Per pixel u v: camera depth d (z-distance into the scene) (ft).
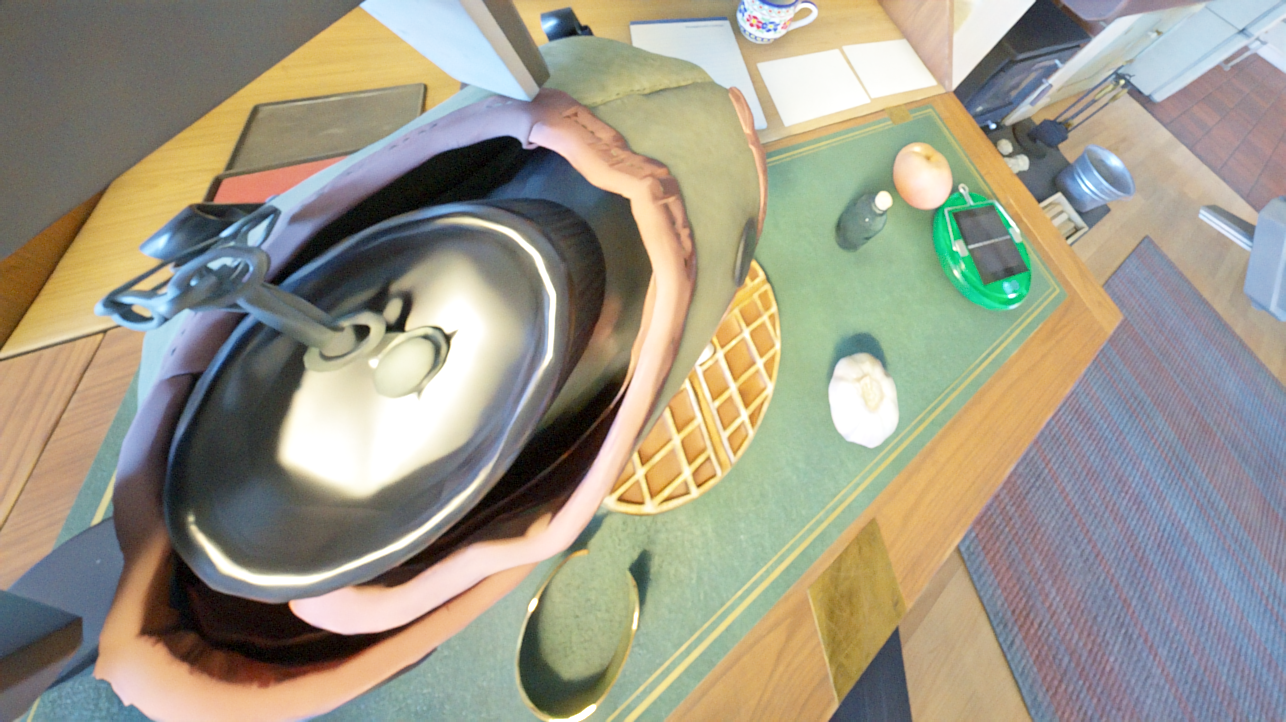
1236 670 2.764
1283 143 9.695
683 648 0.798
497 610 0.757
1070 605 2.700
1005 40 3.825
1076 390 3.730
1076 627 2.637
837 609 0.900
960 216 1.652
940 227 1.607
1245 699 2.679
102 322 0.825
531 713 0.701
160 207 0.965
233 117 1.135
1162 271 5.207
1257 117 10.300
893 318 1.385
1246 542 3.339
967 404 1.281
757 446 1.040
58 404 0.747
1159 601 2.877
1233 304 5.262
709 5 2.208
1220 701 2.631
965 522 1.081
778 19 1.999
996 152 2.191
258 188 1.018
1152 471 3.469
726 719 0.762
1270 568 3.268
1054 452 3.308
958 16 2.713
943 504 1.090
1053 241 1.888
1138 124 7.801
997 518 2.884
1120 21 4.950
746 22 2.025
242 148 1.086
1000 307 1.464
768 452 1.039
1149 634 2.737
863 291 1.413
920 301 1.460
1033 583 2.712
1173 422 3.842
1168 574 3.005
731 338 1.152
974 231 1.624
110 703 0.598
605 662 0.759
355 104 1.257
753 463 1.016
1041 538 2.892
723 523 0.929
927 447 1.166
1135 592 2.865
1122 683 2.533
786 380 1.158
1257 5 7.195
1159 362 4.247
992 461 1.198
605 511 0.882
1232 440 3.923
